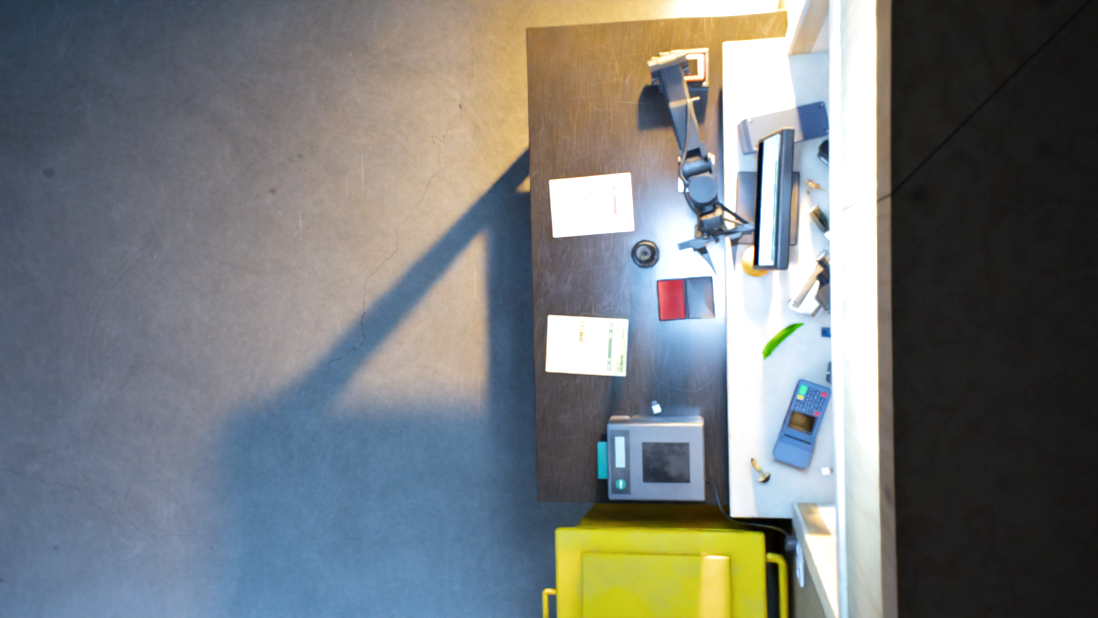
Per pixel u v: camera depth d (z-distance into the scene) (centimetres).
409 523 379.1
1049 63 104.4
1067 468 105.6
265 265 384.5
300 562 386.6
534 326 275.3
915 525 108.1
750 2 352.2
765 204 236.0
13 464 404.0
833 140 161.9
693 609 272.8
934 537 107.9
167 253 390.6
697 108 266.1
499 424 372.2
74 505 400.5
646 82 268.0
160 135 389.2
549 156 272.9
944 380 107.1
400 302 376.5
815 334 255.6
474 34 368.2
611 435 256.3
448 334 374.0
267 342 385.5
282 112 381.1
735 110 256.8
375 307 378.2
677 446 253.8
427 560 378.5
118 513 397.8
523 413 370.5
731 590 271.6
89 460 398.9
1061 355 105.2
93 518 399.5
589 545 278.0
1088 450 105.2
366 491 381.4
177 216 389.4
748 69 255.9
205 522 392.2
